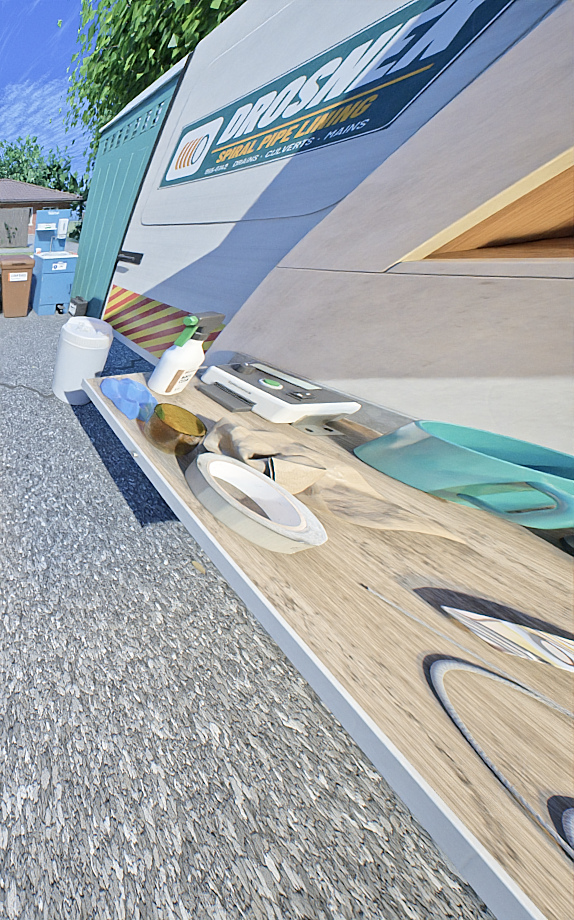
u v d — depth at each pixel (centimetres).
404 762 25.4
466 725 27.4
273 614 29.7
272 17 78.6
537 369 42.6
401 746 25.9
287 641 29.3
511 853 24.2
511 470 37.8
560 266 41.4
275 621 29.7
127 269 130.2
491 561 36.7
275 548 33.2
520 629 31.0
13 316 307.7
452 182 46.2
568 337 41.4
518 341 43.1
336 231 53.5
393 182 49.6
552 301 41.7
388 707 27.0
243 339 66.6
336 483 41.7
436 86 58.8
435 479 41.2
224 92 86.3
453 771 25.7
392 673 28.4
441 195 46.6
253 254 78.9
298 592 31.3
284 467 37.6
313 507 37.8
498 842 24.3
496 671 30.0
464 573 35.3
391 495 41.5
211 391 56.9
